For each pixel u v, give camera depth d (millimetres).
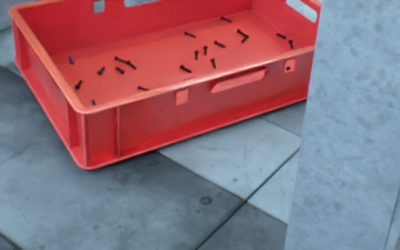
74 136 1076
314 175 402
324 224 412
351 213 395
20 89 1244
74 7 1334
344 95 366
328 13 352
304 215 419
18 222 952
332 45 358
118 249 924
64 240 930
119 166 1076
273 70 1206
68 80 1277
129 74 1313
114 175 1056
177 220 981
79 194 1012
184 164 1094
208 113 1165
